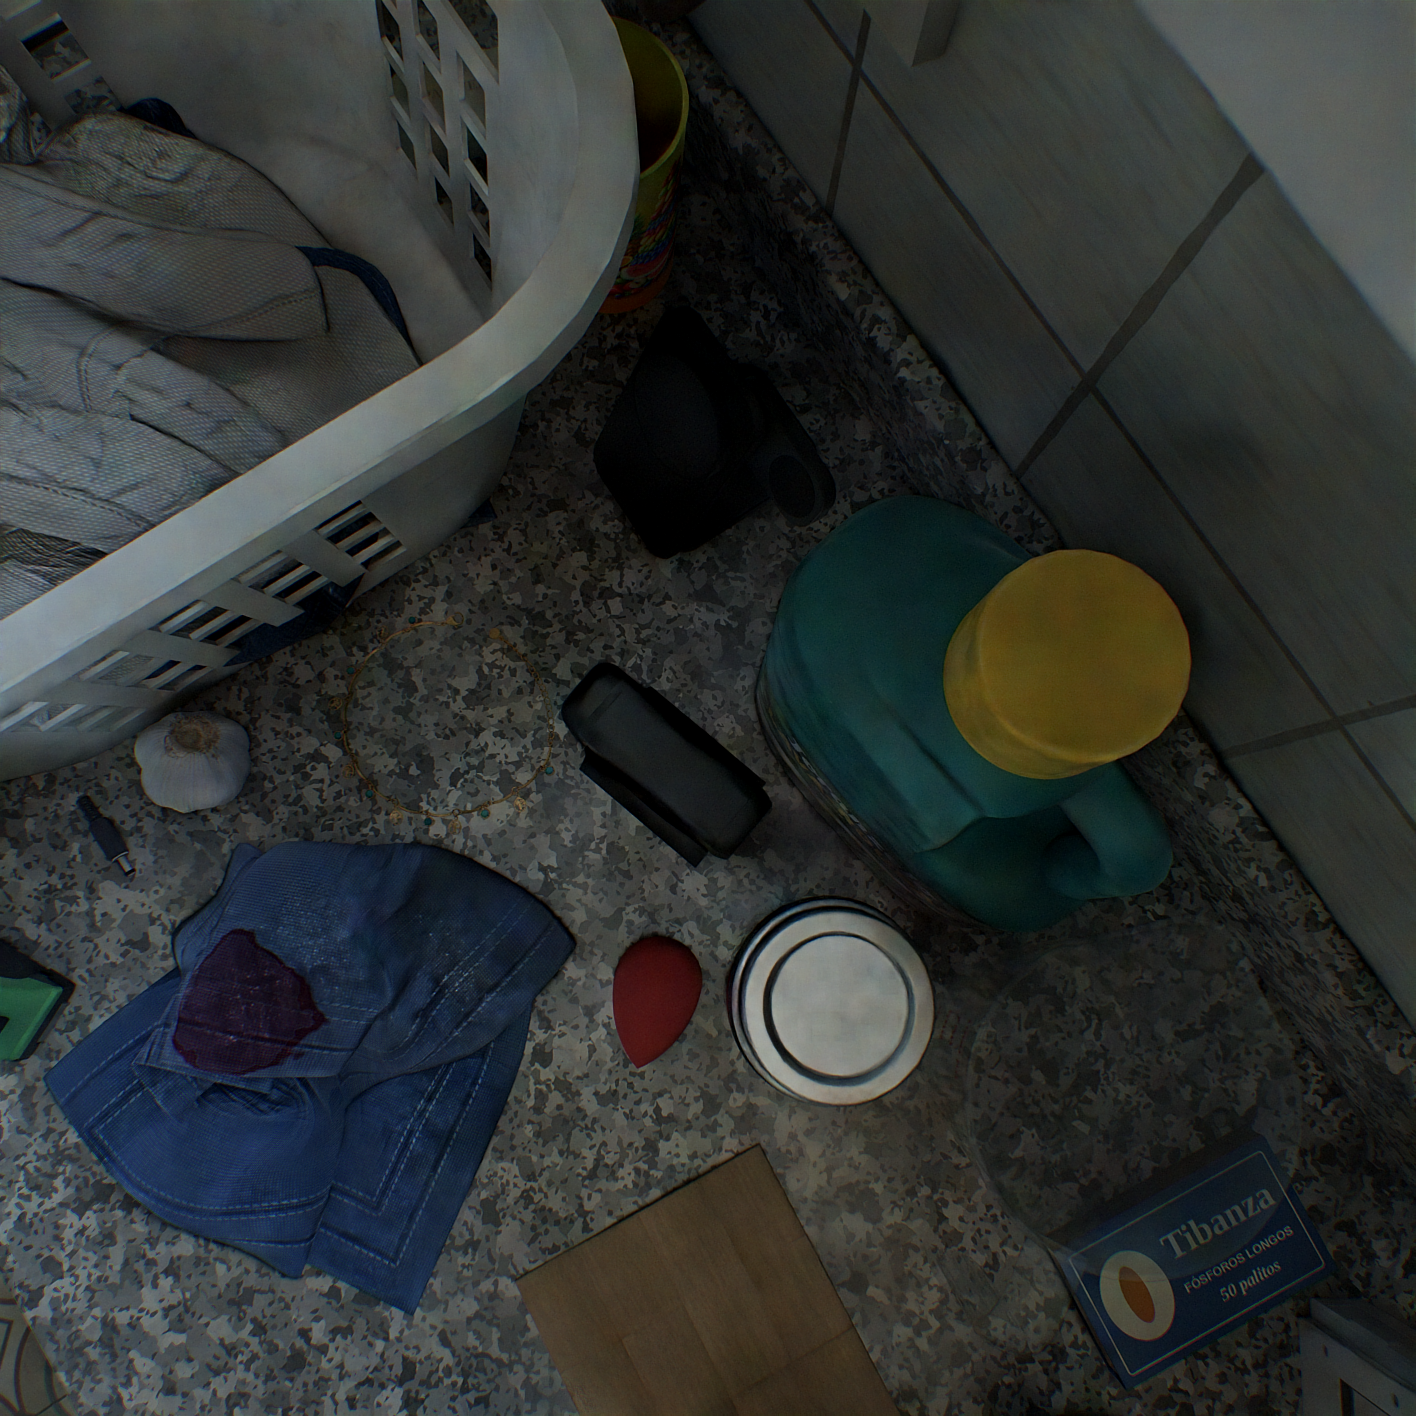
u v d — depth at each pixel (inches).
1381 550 14.44
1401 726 16.10
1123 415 17.76
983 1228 22.72
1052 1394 22.31
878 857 21.16
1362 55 3.51
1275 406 14.65
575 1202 22.72
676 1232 22.50
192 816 23.70
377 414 14.62
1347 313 12.78
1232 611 18.19
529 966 22.62
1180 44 4.11
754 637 24.31
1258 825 21.09
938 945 23.46
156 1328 22.34
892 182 19.90
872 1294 22.53
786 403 24.70
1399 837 17.69
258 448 20.45
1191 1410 22.29
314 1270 22.51
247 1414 22.14
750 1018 18.35
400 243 25.30
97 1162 22.75
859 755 16.41
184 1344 22.30
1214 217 13.72
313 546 18.91
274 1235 21.43
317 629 23.37
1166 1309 21.64
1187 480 17.25
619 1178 22.79
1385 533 14.21
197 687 23.22
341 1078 22.22
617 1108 22.97
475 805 23.78
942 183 18.53
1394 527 14.02
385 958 22.01
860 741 16.15
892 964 18.62
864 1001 18.55
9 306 19.33
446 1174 22.64
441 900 22.26
